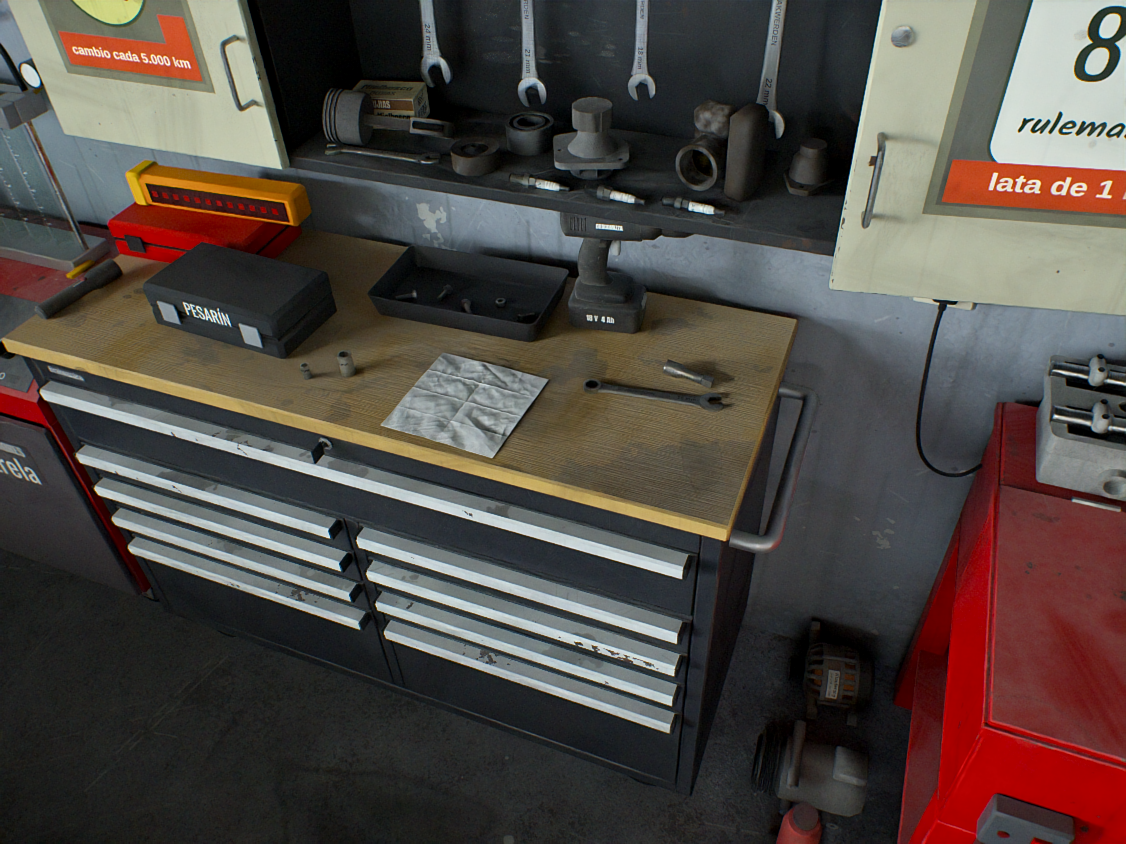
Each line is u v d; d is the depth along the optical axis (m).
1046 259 0.965
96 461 1.594
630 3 1.238
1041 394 1.408
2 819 1.780
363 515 1.430
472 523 1.332
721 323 1.438
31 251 1.821
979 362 1.412
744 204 1.181
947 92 0.873
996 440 1.339
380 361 1.392
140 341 1.454
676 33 1.242
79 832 1.755
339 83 1.419
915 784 1.554
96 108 1.390
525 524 1.244
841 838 1.698
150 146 1.400
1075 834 1.073
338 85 1.418
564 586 1.348
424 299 1.511
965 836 1.171
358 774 1.825
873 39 1.154
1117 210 0.913
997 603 1.103
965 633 1.266
